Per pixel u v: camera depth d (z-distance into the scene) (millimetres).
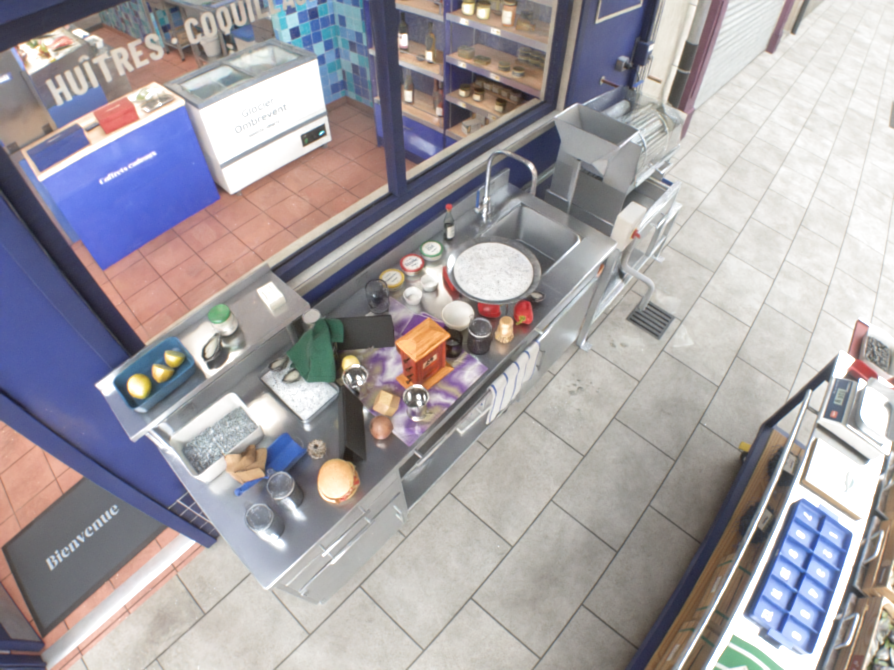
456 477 2333
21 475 2231
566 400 2597
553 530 2175
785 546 1294
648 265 3237
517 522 2199
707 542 1902
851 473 1408
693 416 2535
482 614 1951
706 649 1532
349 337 1685
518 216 2268
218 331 1268
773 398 2599
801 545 1279
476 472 2349
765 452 2135
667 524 2180
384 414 1529
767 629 1154
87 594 1900
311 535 1328
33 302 944
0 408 975
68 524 2091
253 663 1796
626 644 1860
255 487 1409
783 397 2602
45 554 1988
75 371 1123
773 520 1871
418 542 2140
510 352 1724
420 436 1524
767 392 2624
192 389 1194
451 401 1601
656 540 2135
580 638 1883
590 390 2636
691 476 2326
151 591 1944
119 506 2171
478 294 1684
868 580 1183
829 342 2852
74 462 1240
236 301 1375
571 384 2659
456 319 1799
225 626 1881
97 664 1724
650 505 2240
